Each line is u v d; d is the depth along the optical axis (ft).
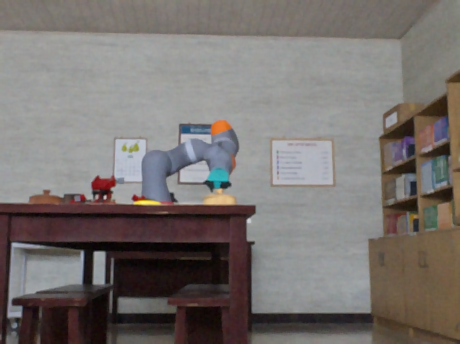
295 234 18.426
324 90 19.211
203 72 19.103
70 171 18.386
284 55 19.331
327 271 18.295
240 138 18.820
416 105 17.211
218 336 8.085
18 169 18.315
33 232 5.946
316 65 19.332
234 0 16.825
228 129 10.315
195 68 19.111
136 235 5.993
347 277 18.296
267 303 18.051
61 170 18.377
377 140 19.035
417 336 14.642
